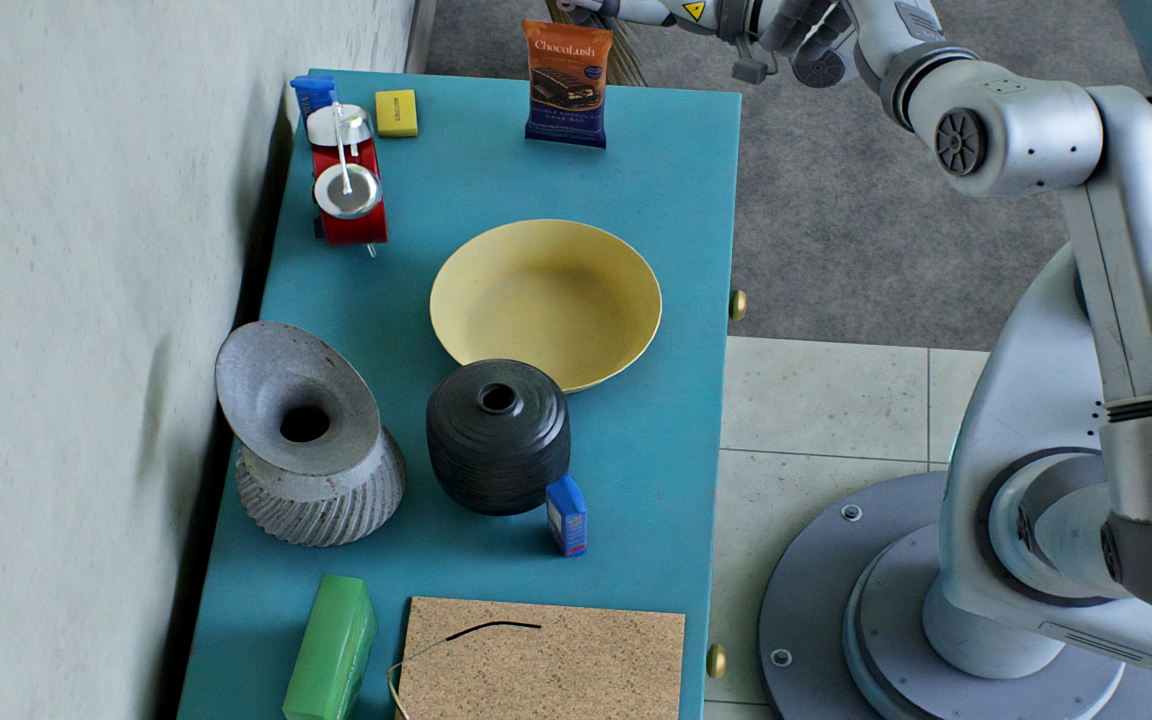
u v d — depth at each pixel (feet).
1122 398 3.737
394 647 5.258
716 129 6.133
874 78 3.932
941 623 7.480
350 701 5.079
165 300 5.005
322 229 5.905
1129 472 3.682
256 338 4.883
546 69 5.695
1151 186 3.664
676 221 5.957
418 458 5.546
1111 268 3.713
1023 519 5.016
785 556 8.237
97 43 4.218
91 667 4.604
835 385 8.825
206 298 5.466
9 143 3.706
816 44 4.369
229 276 5.739
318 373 4.913
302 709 4.751
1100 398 5.816
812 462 8.628
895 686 7.631
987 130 3.601
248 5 5.678
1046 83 3.670
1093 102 3.651
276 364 4.902
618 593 5.340
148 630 5.128
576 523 5.148
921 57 3.838
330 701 4.784
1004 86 3.631
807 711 7.893
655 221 5.957
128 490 4.801
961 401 8.786
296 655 5.246
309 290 5.828
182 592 5.484
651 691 5.182
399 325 5.767
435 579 5.359
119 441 4.678
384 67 8.494
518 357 5.699
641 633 5.265
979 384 5.883
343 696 4.957
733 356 8.900
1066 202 3.810
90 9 4.146
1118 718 7.883
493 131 6.126
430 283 5.842
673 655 5.233
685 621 5.299
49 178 3.967
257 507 5.101
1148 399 3.627
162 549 5.205
